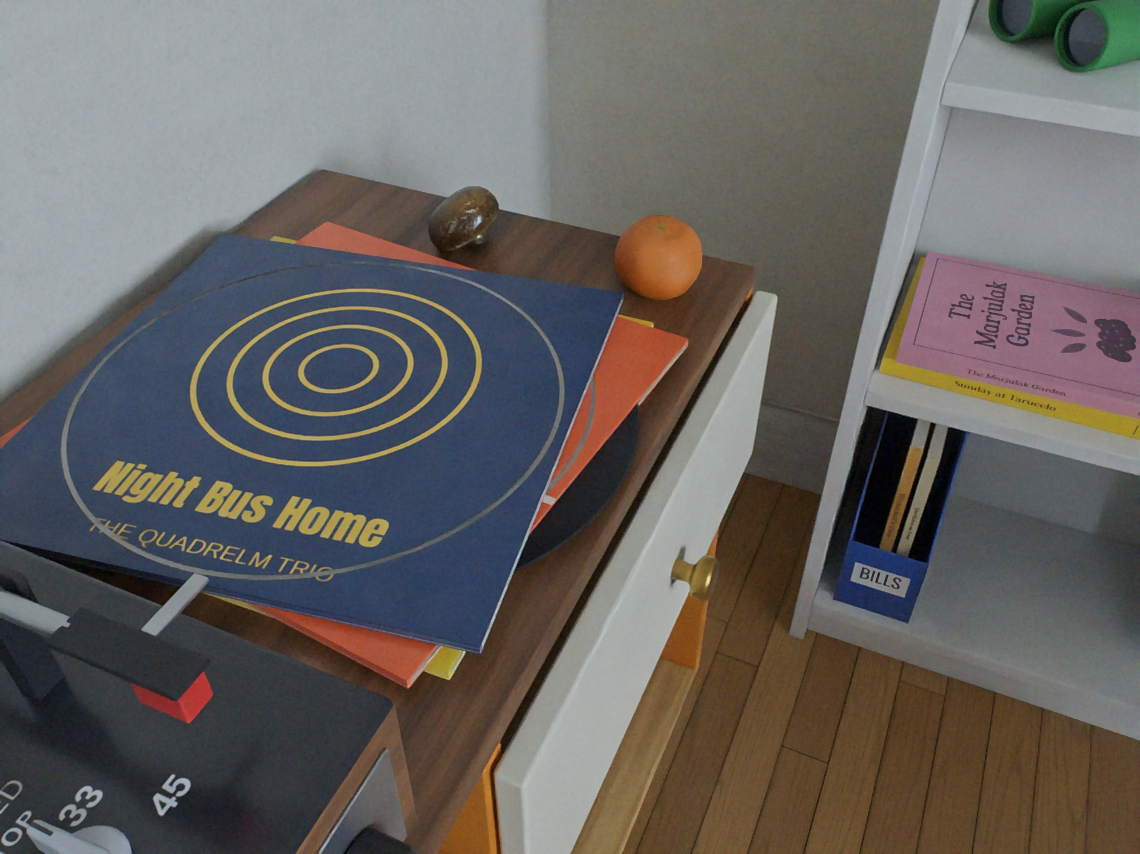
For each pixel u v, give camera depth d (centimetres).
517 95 123.5
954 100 83.8
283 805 32.6
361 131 95.0
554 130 135.0
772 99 120.1
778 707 125.7
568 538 54.1
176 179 74.7
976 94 82.8
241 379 63.0
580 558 54.4
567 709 50.1
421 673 48.9
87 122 66.0
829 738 122.4
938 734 122.9
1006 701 126.3
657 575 62.7
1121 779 118.4
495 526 53.5
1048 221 114.0
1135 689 118.4
